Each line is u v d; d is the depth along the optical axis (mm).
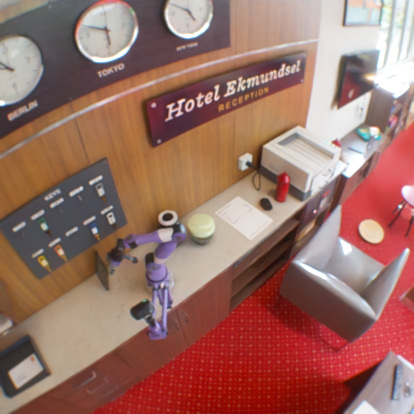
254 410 1753
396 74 3421
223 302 1940
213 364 2030
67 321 1366
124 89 1085
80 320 1375
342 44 2012
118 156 1261
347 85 2297
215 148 1687
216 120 1558
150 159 1403
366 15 1985
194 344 2148
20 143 893
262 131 1910
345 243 2181
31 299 1312
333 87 2304
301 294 1888
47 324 1343
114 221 1414
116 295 1485
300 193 1873
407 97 3608
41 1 635
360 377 1613
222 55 1309
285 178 1775
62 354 1233
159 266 1363
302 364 1980
